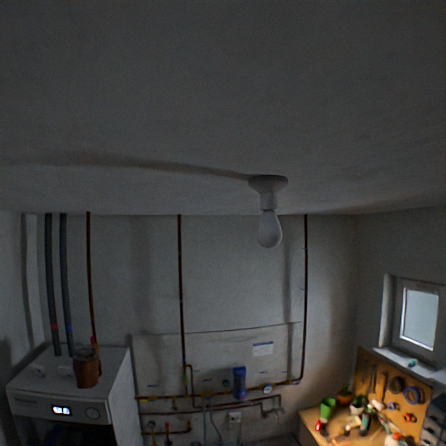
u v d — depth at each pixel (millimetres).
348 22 102
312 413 1516
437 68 123
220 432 1476
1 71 117
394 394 1193
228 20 109
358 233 1784
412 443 955
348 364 1710
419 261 1196
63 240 1196
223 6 99
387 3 84
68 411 791
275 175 487
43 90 152
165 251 1512
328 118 227
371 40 113
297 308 1652
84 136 254
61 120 207
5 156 279
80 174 426
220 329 1541
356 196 786
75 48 116
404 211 1326
